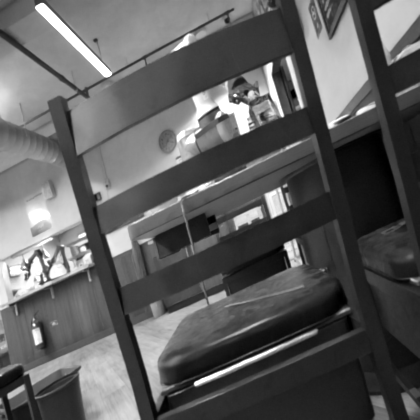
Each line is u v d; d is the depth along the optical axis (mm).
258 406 546
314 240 1201
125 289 486
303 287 622
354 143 1100
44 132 4625
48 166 5272
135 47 3924
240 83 1175
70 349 5078
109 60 3938
